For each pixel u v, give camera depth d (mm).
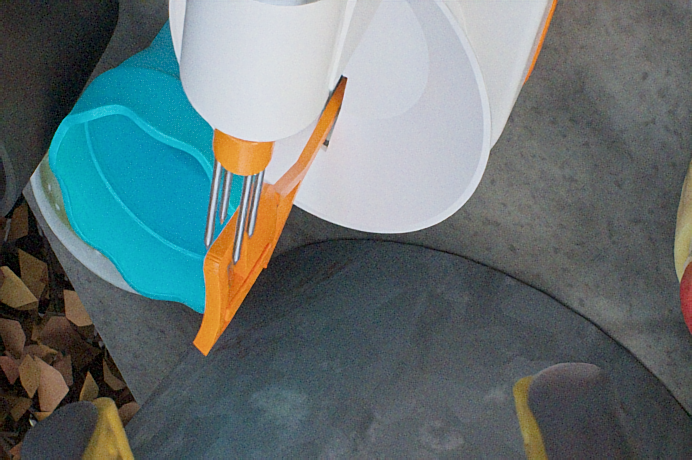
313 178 522
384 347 586
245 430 564
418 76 486
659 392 613
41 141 578
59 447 175
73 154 590
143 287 605
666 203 552
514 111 558
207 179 628
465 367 579
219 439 566
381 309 604
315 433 554
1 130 551
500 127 500
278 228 498
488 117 454
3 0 568
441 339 589
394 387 569
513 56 474
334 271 635
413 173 501
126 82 547
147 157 623
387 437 550
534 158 570
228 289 458
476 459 548
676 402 620
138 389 837
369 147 512
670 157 536
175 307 761
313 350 593
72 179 593
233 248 420
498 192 592
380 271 625
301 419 561
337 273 633
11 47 561
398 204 508
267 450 552
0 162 611
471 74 448
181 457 566
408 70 486
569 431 170
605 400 174
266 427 562
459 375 575
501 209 597
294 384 579
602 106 535
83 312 1094
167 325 777
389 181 509
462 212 610
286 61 343
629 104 529
